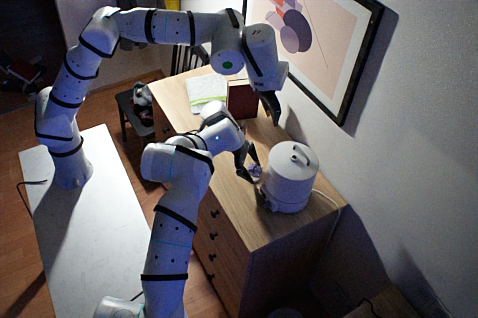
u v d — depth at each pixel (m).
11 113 3.227
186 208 1.013
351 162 1.573
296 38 1.624
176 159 1.074
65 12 2.838
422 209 1.311
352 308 1.859
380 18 1.233
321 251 1.902
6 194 2.692
